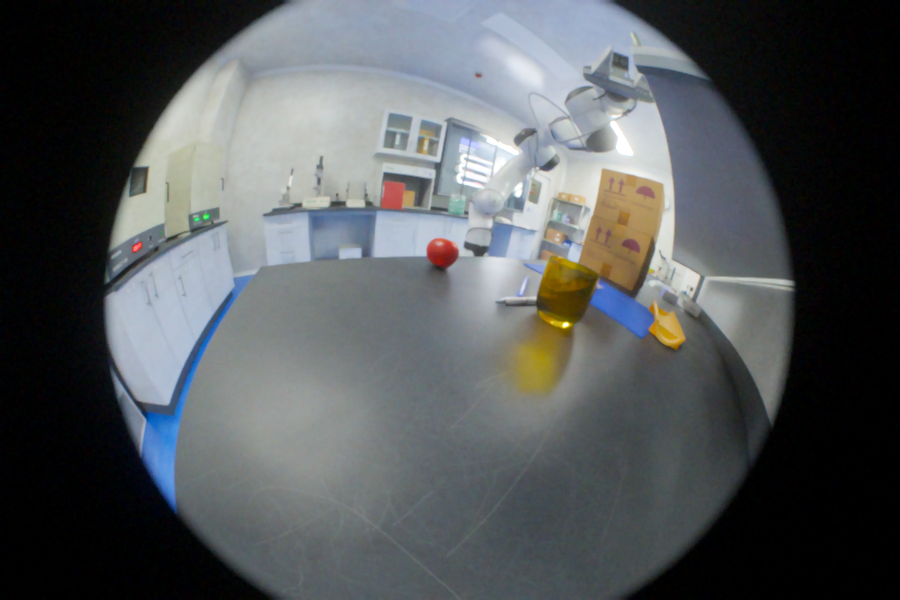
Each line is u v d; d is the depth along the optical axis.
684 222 0.291
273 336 0.150
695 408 0.112
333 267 0.323
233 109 0.633
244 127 0.977
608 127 0.262
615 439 0.106
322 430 0.095
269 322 0.165
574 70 0.888
